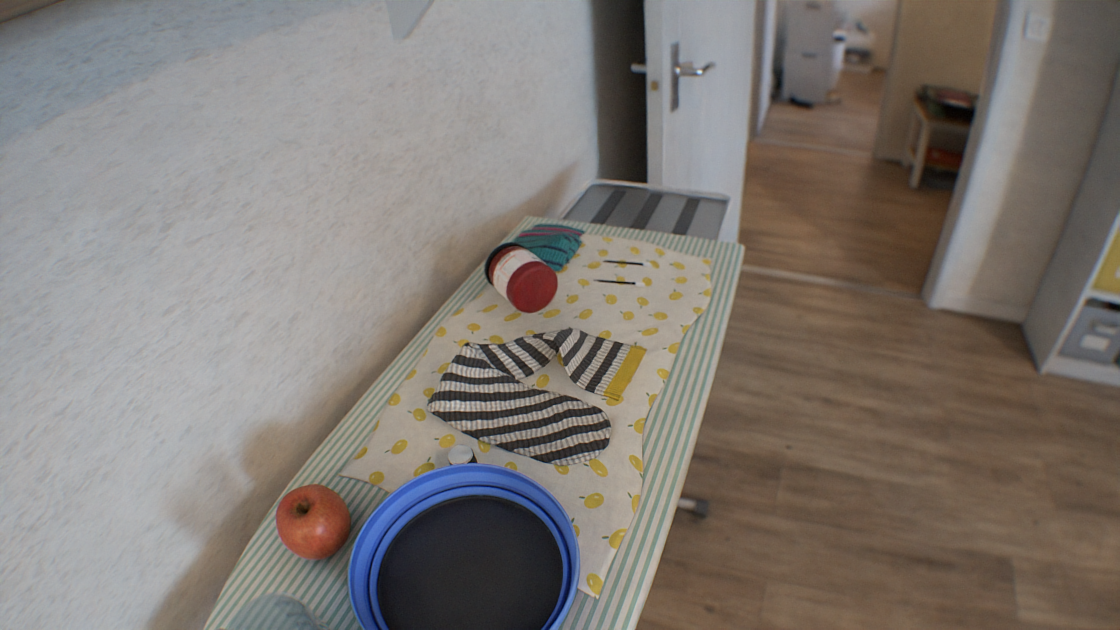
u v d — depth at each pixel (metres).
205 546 0.440
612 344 0.609
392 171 0.624
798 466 1.462
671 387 0.556
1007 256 1.715
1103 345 1.444
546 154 1.024
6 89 0.226
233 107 0.403
